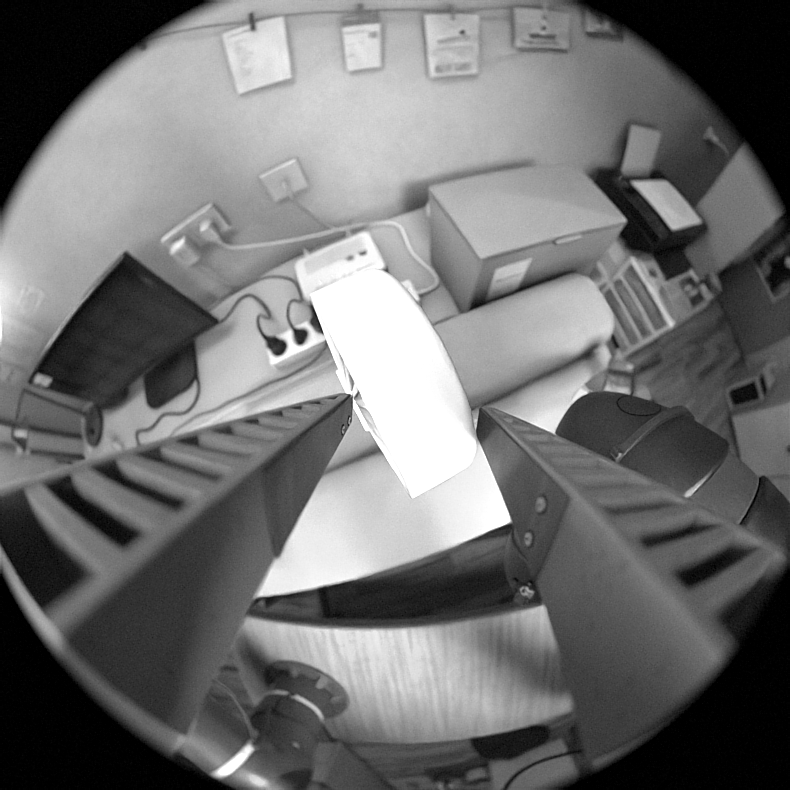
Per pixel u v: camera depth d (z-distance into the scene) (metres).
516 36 0.226
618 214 0.374
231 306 0.672
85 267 0.361
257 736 0.175
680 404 1.144
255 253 0.638
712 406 1.099
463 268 0.459
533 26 0.192
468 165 0.595
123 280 0.326
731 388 1.022
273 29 0.161
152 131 0.231
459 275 0.493
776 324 0.685
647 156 0.530
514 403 0.549
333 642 0.455
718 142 0.329
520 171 0.411
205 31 0.113
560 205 0.387
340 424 0.099
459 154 0.554
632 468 0.103
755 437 0.801
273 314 0.649
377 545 0.522
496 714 0.365
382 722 0.388
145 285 0.368
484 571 1.129
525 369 0.461
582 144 0.548
